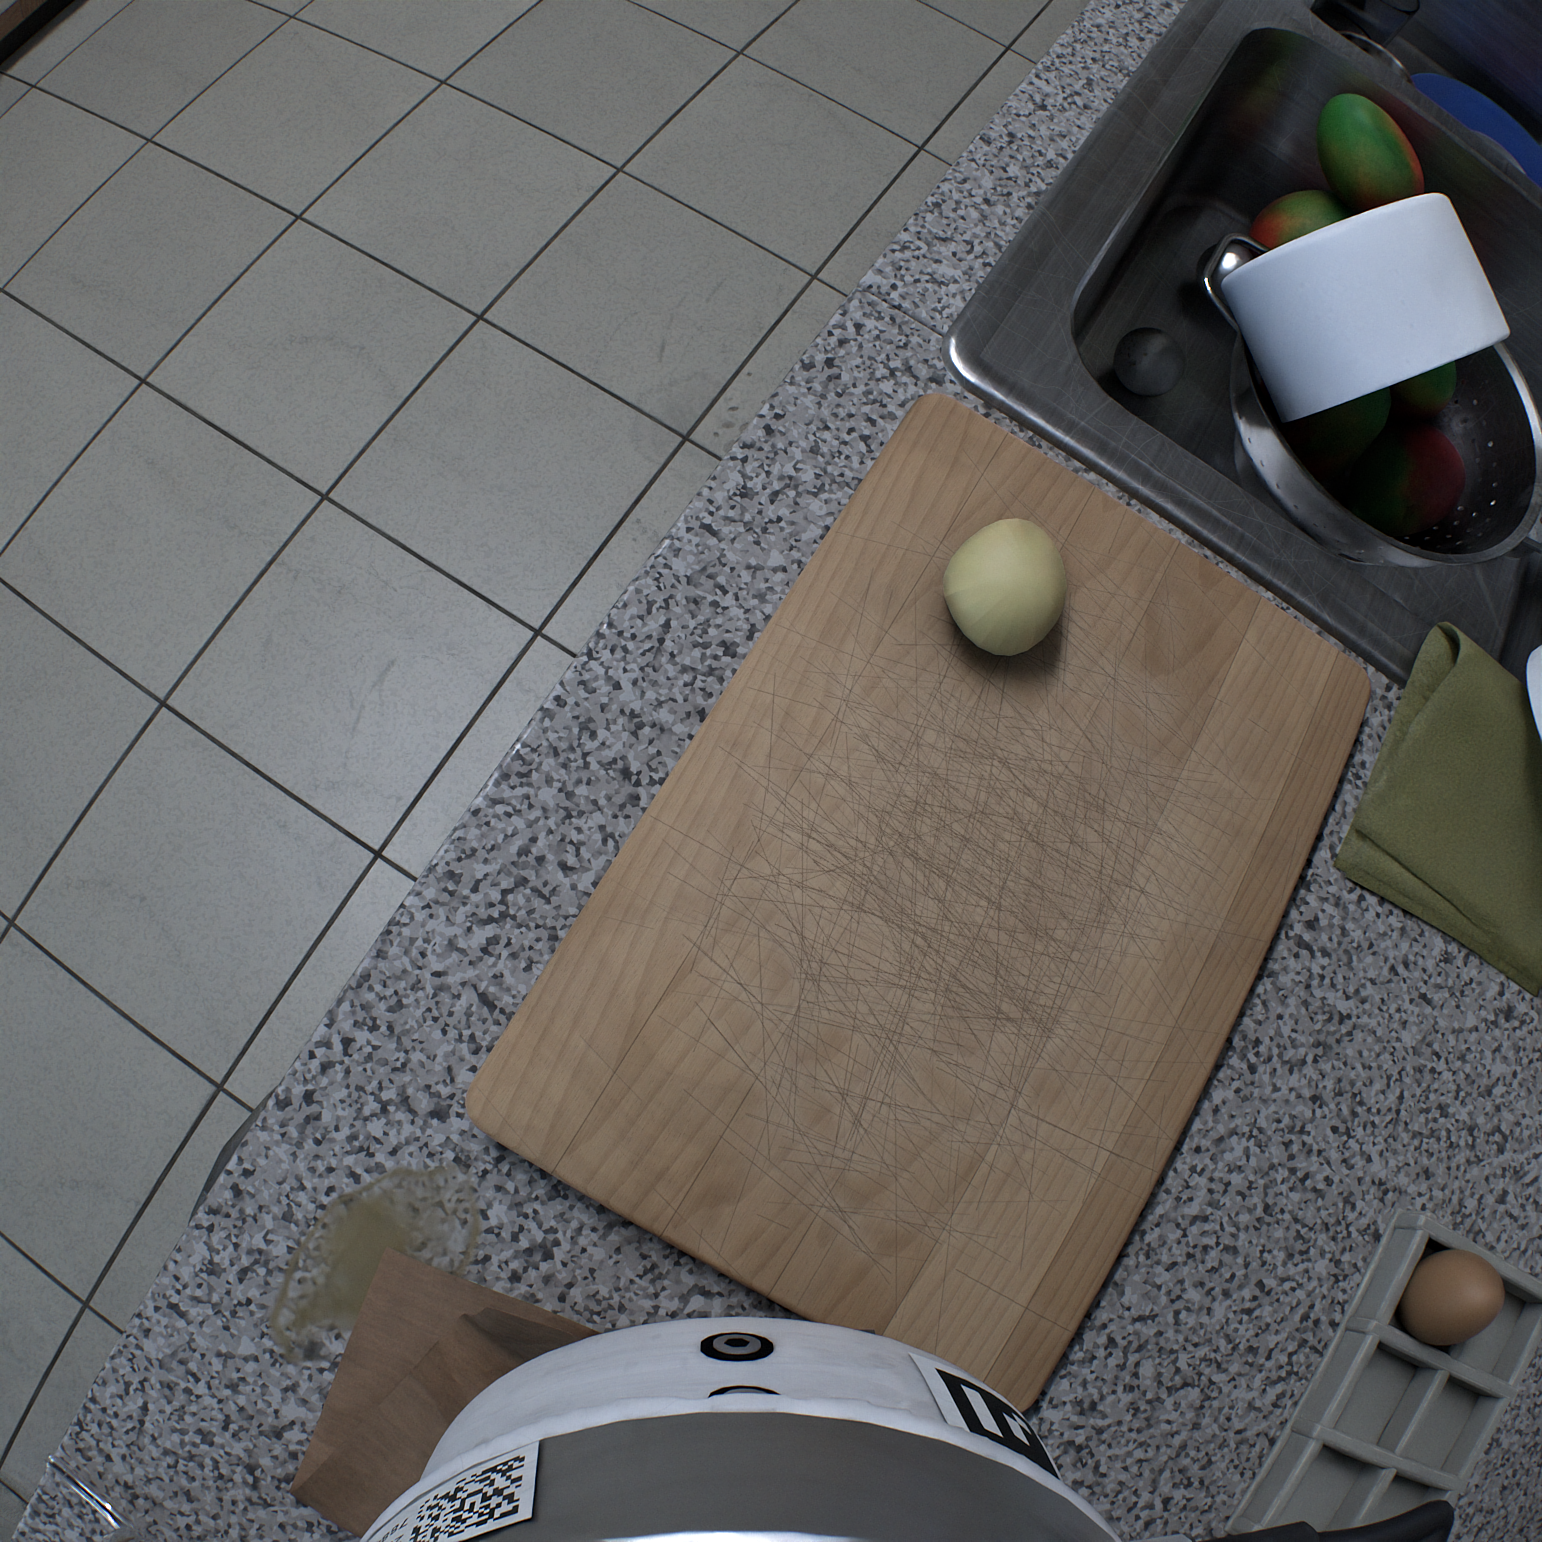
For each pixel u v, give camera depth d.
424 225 1.556
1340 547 0.683
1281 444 0.640
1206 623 0.516
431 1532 0.082
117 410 1.431
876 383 0.545
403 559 1.435
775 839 0.465
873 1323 0.425
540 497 1.479
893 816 0.474
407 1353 0.414
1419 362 0.544
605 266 1.576
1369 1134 0.491
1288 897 0.491
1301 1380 0.459
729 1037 0.445
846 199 1.661
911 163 1.697
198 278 1.491
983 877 0.473
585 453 1.502
